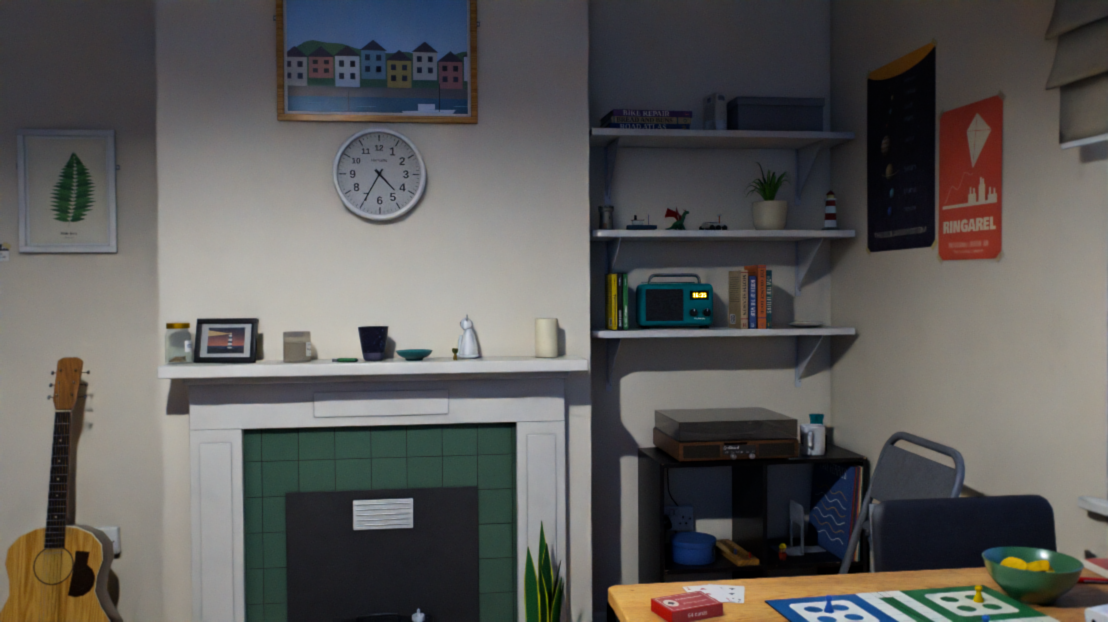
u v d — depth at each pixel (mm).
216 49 2801
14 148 3052
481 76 2905
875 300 3082
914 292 2836
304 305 2850
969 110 2538
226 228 2816
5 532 3074
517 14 2915
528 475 2893
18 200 3039
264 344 2838
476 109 2887
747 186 3375
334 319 2863
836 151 3361
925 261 2772
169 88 2786
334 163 2811
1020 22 2321
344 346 2869
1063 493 2182
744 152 3371
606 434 3327
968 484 2564
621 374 3330
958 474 2187
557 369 2762
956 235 2604
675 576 3371
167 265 2796
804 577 1671
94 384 3100
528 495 2895
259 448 2824
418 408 2844
